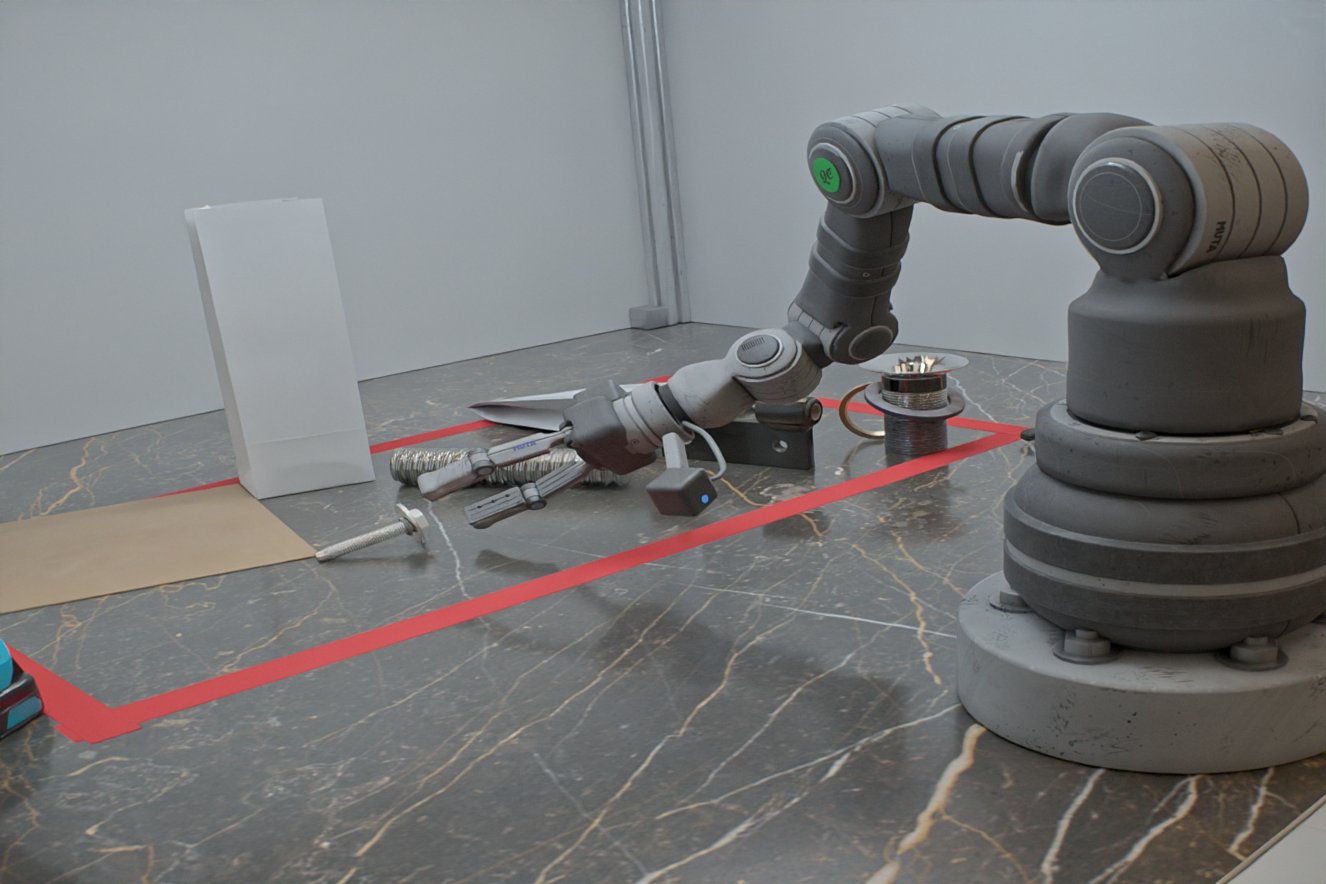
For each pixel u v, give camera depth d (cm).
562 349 147.0
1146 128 49.8
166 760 58.5
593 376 132.6
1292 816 48.5
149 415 123.5
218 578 81.8
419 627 72.6
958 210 62.8
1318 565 51.8
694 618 71.9
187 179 120.8
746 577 77.4
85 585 80.9
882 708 60.3
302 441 97.7
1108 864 46.6
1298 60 102.9
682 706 61.7
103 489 102.8
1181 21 108.4
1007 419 108.1
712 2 141.6
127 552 86.0
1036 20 117.4
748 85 142.1
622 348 145.6
